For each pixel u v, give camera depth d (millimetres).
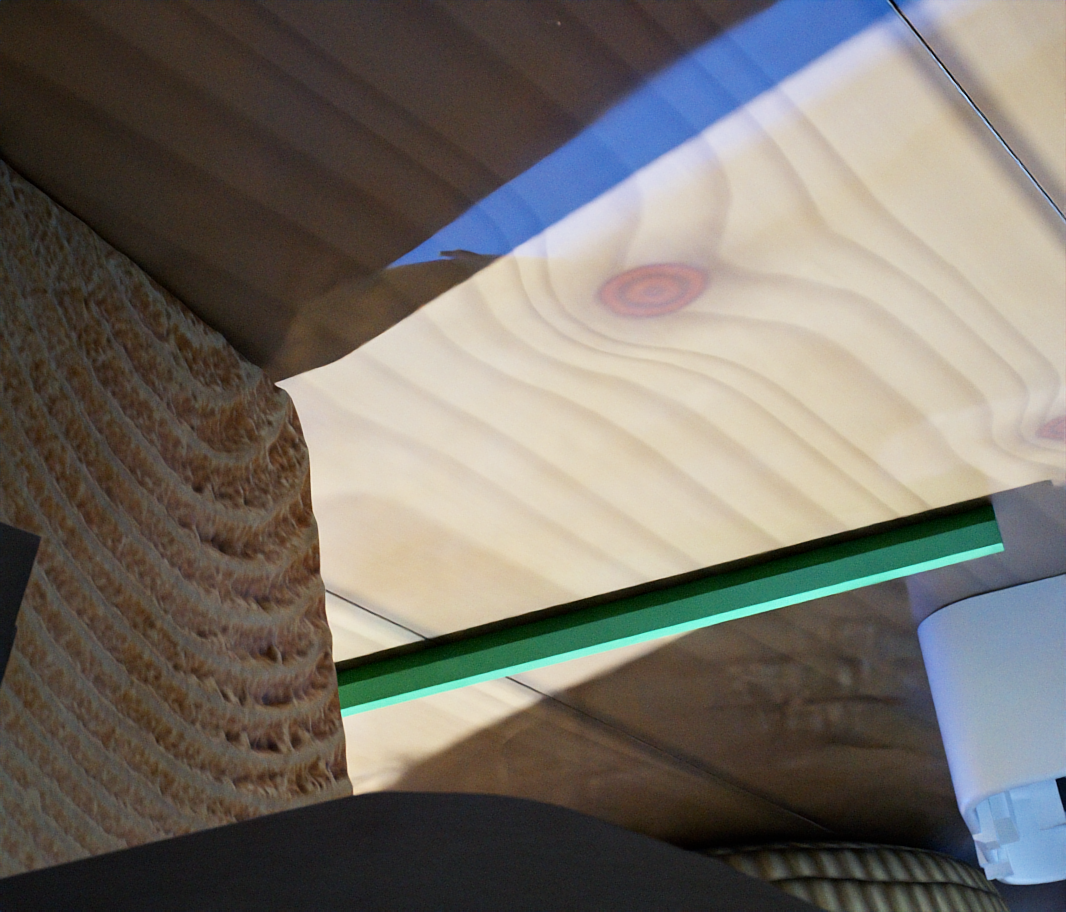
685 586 438
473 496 393
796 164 318
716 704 500
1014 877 519
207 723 294
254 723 305
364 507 390
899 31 295
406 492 387
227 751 295
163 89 281
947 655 469
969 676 465
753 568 436
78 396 288
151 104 284
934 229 339
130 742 275
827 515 422
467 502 394
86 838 260
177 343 317
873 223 335
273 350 340
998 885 669
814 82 301
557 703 485
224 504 316
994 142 321
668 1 282
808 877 573
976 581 462
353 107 291
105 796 266
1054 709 457
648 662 472
